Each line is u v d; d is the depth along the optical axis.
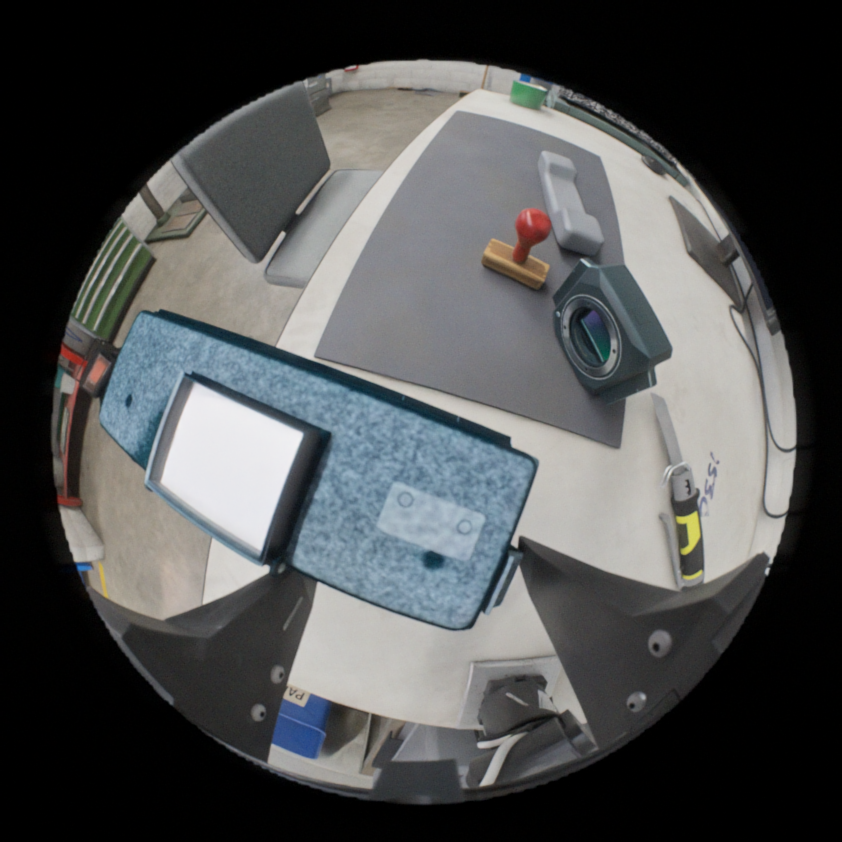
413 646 0.200
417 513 0.069
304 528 0.069
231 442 0.068
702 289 0.269
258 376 0.074
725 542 0.218
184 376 0.066
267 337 1.015
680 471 0.211
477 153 0.276
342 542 0.069
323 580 0.067
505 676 0.189
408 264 0.241
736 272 0.298
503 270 0.234
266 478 0.067
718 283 0.273
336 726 0.681
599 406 0.229
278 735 0.485
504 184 0.266
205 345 0.075
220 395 0.070
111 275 0.732
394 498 0.070
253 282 1.051
